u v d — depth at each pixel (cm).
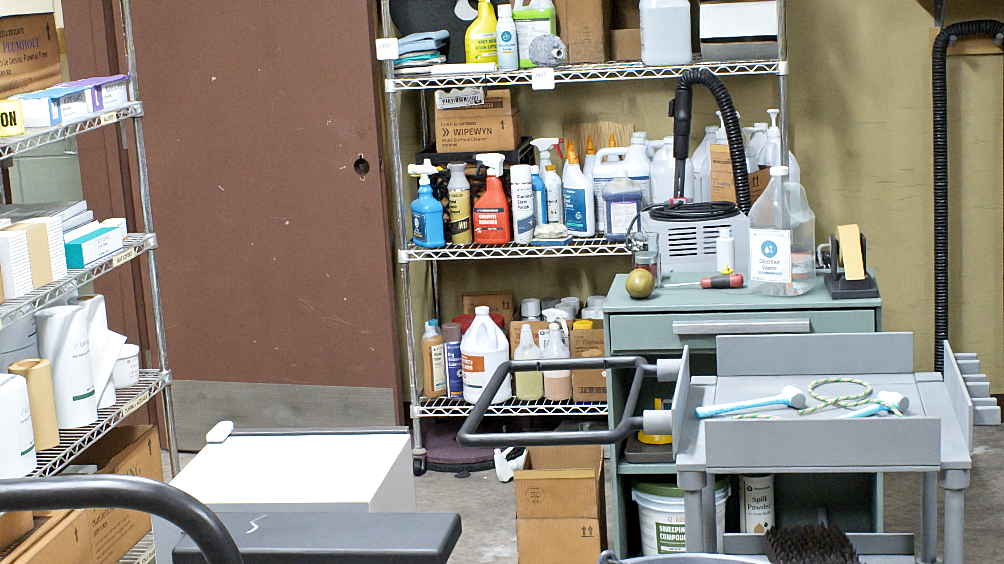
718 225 470.8
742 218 461.4
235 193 531.9
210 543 140.0
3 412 356.0
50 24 417.7
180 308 548.8
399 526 225.3
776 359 288.8
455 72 496.1
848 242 389.2
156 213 543.5
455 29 521.3
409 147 551.5
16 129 367.8
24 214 420.6
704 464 245.2
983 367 536.0
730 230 465.7
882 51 518.7
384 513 230.7
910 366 285.1
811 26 520.7
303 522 229.1
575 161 510.6
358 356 530.5
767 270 389.7
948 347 272.7
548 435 249.9
